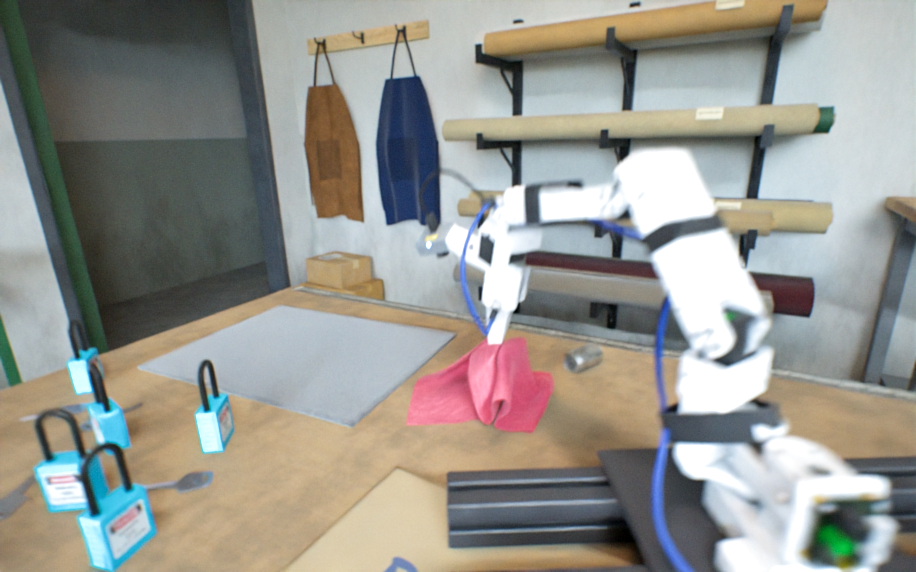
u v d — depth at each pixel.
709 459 0.329
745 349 0.304
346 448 0.487
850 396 0.558
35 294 2.089
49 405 0.583
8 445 0.507
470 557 0.356
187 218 4.115
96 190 3.493
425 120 2.705
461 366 0.622
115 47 3.487
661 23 1.758
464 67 2.566
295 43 3.067
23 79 2.091
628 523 0.362
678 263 0.306
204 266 4.306
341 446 0.490
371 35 2.764
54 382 0.640
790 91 1.933
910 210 1.609
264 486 0.436
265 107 2.983
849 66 1.827
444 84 2.648
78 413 0.564
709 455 0.327
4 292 1.996
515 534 0.359
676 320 2.392
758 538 0.283
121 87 3.553
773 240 2.100
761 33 1.797
